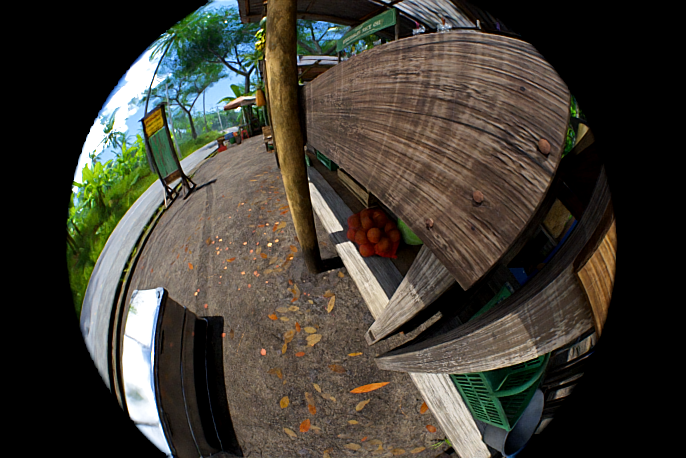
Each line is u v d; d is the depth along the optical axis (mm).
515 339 56
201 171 2648
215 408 280
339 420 351
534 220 318
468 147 58
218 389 363
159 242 1013
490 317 99
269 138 2577
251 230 1080
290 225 1105
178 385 197
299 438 273
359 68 94
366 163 164
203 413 204
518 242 422
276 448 210
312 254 705
